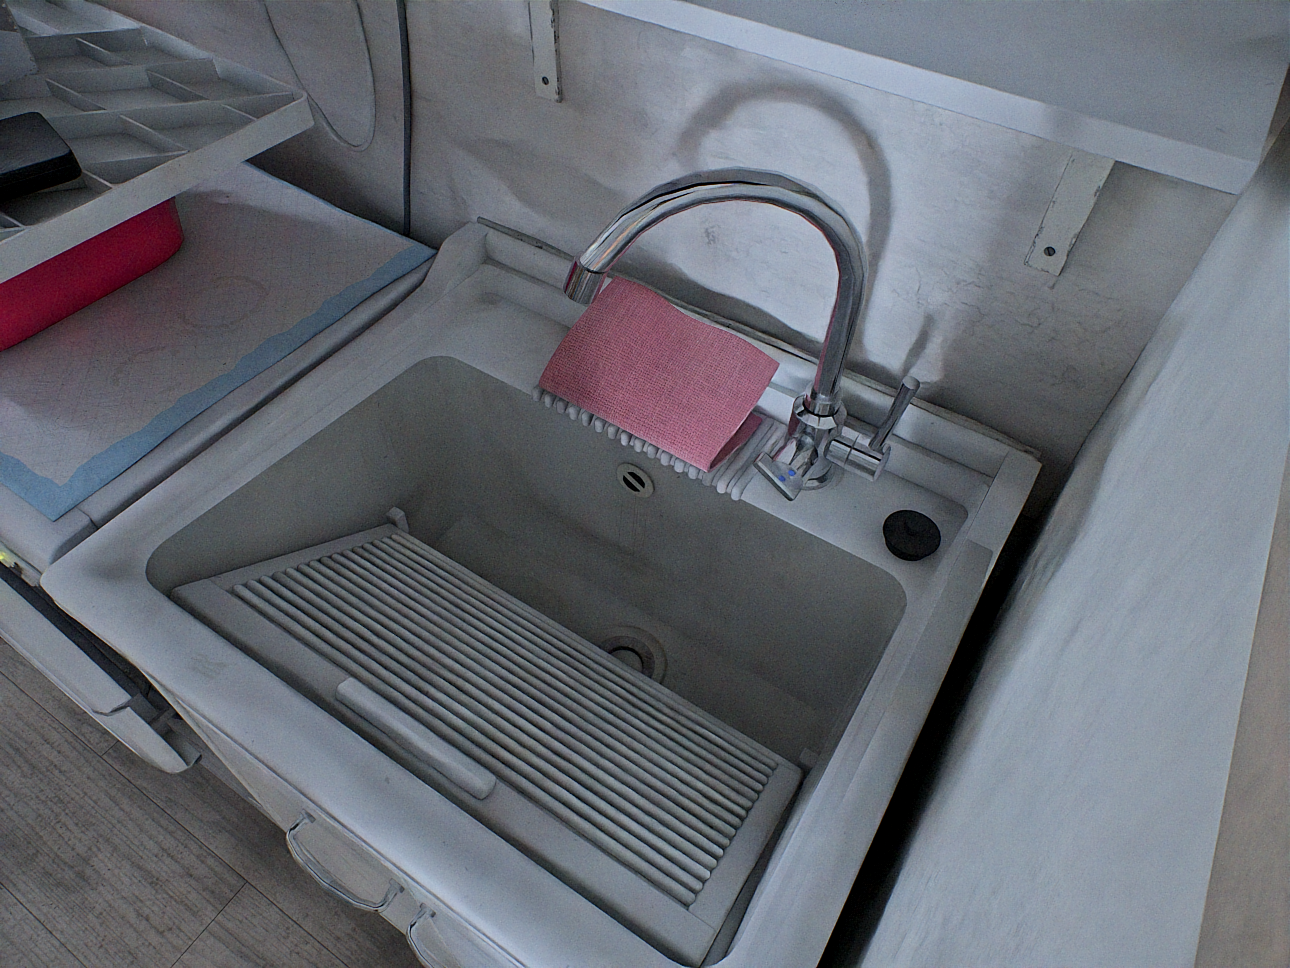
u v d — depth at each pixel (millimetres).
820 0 437
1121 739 231
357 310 832
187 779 1373
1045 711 342
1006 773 359
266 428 728
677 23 440
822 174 671
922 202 639
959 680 722
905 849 540
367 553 815
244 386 759
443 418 904
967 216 627
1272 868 93
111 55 800
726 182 527
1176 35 421
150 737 925
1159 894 166
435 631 737
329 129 934
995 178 598
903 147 621
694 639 907
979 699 547
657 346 767
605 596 941
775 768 723
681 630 911
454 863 504
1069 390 673
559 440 834
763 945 487
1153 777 197
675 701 766
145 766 1385
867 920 547
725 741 738
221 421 733
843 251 570
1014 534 801
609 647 903
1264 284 336
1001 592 745
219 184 968
